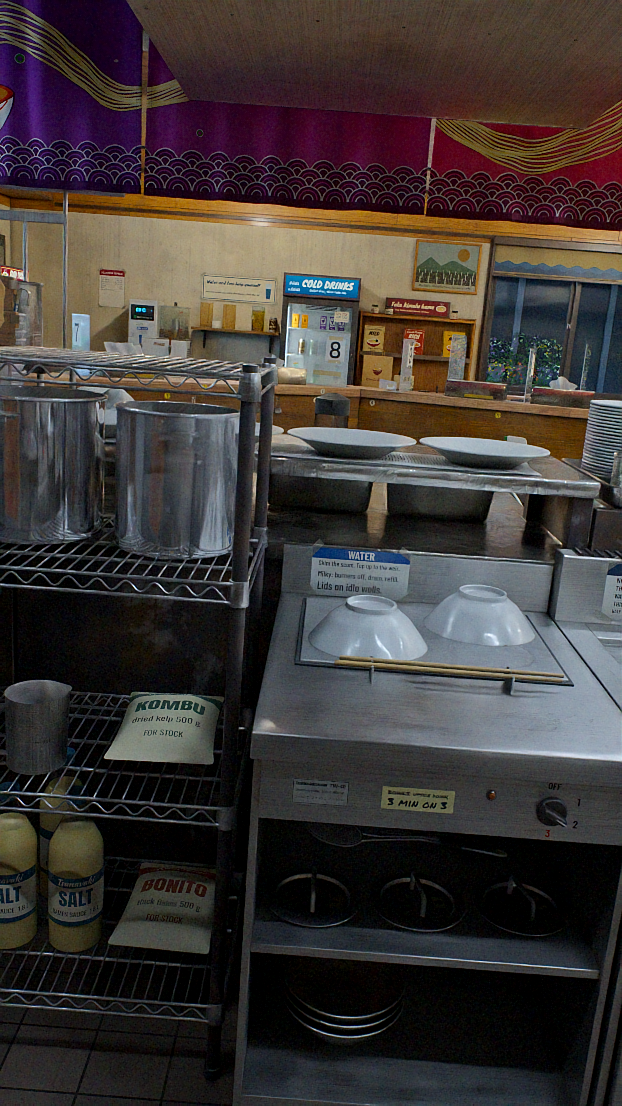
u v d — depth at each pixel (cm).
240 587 141.0
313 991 155.7
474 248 745.5
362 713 130.5
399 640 151.7
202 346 770.9
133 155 234.0
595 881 139.7
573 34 154.9
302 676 142.8
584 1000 140.6
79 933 169.7
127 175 235.3
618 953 132.9
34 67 228.7
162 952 196.6
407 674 147.0
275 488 222.9
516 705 137.7
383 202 235.3
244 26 163.7
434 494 222.2
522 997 166.0
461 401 381.6
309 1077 144.7
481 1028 157.8
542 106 202.6
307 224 743.6
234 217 743.6
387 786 124.8
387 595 187.0
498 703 137.9
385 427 395.6
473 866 159.0
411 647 152.6
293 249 749.7
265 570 191.9
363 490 222.4
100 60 229.9
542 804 124.0
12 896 167.3
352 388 392.3
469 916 145.0
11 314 168.3
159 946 168.6
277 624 167.0
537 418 374.3
